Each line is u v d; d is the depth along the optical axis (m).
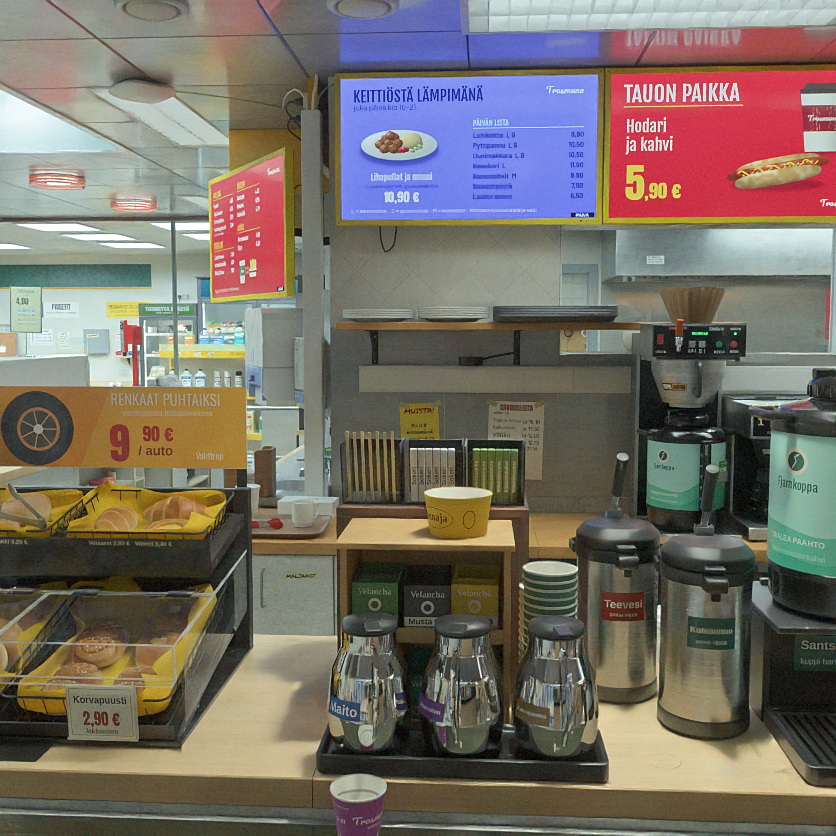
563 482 3.587
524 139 3.410
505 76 3.396
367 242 3.560
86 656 1.615
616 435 3.558
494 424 3.582
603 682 1.637
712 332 3.016
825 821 1.321
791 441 1.517
